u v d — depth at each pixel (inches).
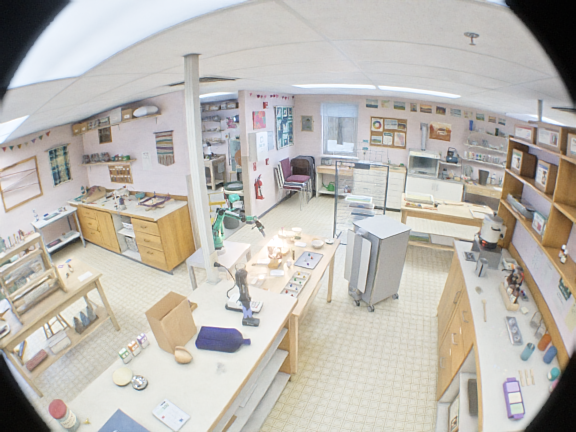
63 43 20.95
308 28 36.89
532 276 56.93
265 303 63.39
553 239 42.03
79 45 24.32
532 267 58.07
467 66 46.28
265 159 199.71
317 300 118.19
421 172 199.28
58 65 28.27
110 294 117.93
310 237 108.94
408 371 78.29
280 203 234.96
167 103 122.44
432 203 139.18
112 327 96.83
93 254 155.42
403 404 66.44
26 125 76.14
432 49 40.12
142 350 47.47
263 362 58.64
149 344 49.31
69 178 160.36
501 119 165.32
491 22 19.24
